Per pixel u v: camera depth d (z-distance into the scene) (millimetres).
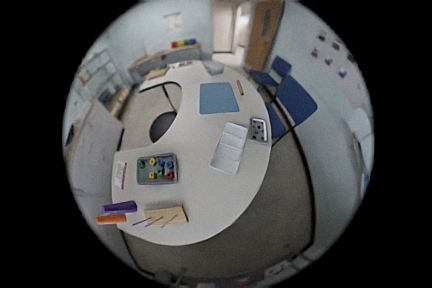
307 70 673
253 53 1544
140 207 247
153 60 1267
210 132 422
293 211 765
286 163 1084
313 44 350
